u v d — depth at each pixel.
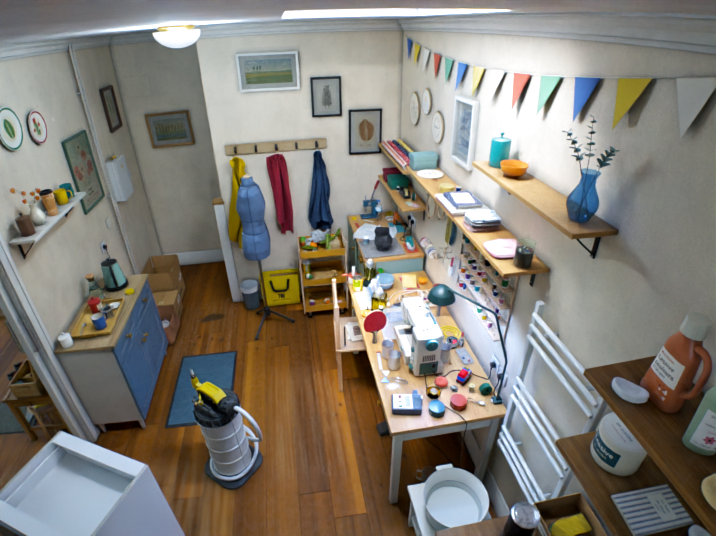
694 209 1.029
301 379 3.453
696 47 0.942
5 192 2.212
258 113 3.512
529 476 1.870
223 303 4.411
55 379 2.573
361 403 3.221
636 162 1.209
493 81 1.973
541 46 1.597
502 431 2.148
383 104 3.640
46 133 2.642
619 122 1.255
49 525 1.733
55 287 2.658
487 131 2.146
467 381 2.384
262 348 3.791
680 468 0.857
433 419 2.161
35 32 1.194
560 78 1.512
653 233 1.176
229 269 4.220
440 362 2.420
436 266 3.191
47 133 2.652
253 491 2.605
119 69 3.938
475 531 1.526
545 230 1.734
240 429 2.551
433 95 2.856
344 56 3.387
